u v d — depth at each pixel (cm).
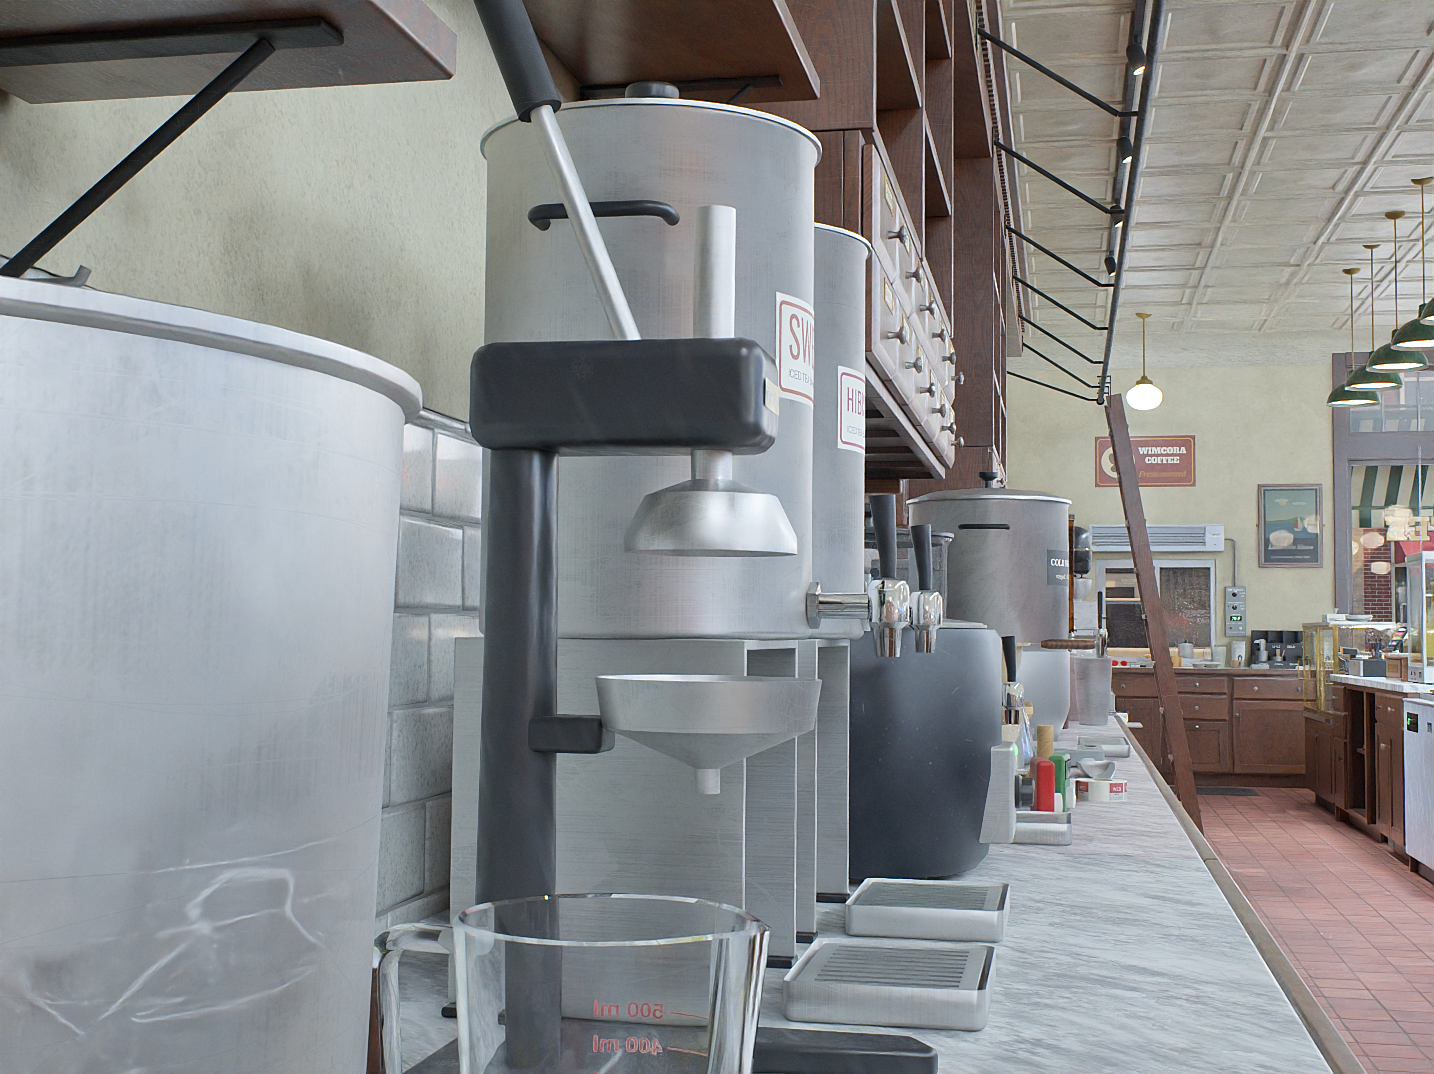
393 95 132.7
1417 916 709.4
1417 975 584.1
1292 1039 98.0
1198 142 847.7
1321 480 1372.0
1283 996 109.9
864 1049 86.7
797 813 128.7
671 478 101.9
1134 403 1290.1
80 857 21.5
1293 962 605.5
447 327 144.2
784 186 107.1
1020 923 136.8
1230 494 1385.4
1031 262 1122.8
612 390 83.2
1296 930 672.0
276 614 24.3
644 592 101.3
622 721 80.9
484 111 153.5
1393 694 888.1
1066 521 342.8
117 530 21.9
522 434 84.1
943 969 106.3
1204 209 984.2
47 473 21.2
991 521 333.2
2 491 20.8
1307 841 968.7
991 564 332.7
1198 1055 94.0
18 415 20.9
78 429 21.4
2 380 20.8
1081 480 1409.9
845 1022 100.5
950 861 157.2
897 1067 86.3
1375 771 969.4
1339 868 855.9
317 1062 25.7
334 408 25.6
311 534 25.1
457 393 146.5
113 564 21.8
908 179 263.1
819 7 196.5
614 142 103.1
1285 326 1348.6
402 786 134.1
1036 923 136.8
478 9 93.3
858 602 108.4
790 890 118.6
